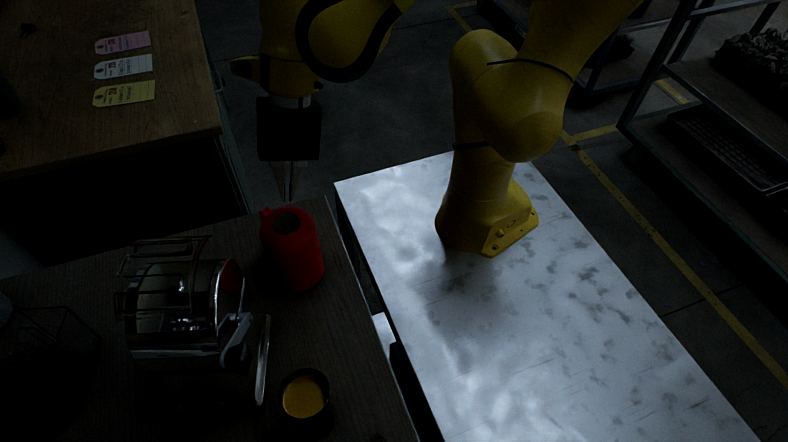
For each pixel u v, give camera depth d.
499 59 0.659
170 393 0.655
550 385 0.756
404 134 2.432
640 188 2.222
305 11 0.513
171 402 0.731
